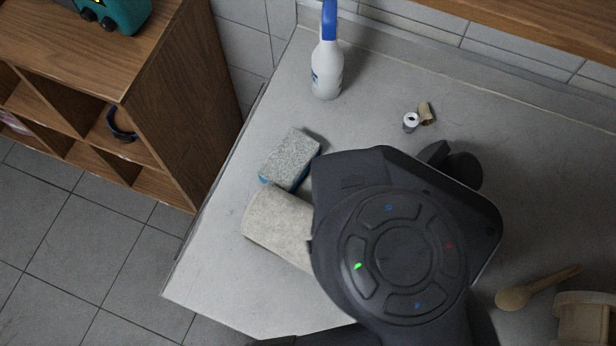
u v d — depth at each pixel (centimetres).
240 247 88.8
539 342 83.0
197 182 147.5
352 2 96.5
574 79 91.2
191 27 110.9
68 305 173.1
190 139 131.7
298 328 83.8
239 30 120.7
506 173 93.8
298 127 97.3
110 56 98.5
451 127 97.2
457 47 95.9
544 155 95.1
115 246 180.5
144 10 97.1
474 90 100.2
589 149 95.5
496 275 87.0
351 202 29.8
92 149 138.4
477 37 91.6
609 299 69.2
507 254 88.3
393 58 102.7
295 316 84.5
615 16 50.6
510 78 94.6
